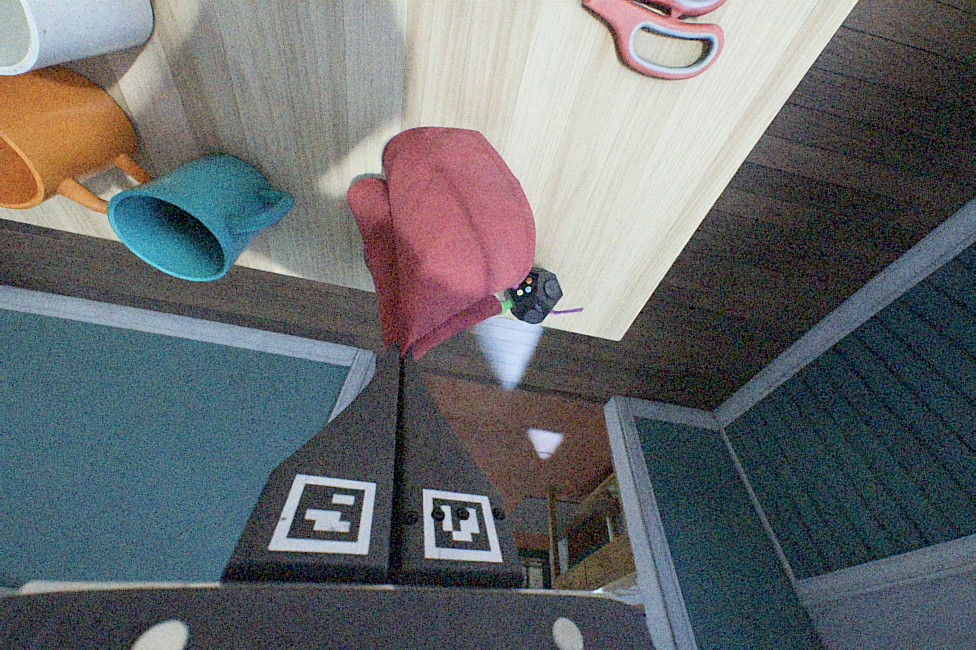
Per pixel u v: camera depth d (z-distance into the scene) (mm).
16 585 1025
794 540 1509
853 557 1313
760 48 265
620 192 341
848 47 947
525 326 1670
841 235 1296
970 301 1155
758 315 1562
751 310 1545
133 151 329
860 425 1362
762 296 1493
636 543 1537
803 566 1463
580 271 404
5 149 295
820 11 252
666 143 311
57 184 274
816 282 1435
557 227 369
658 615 1337
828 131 1076
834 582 1351
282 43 276
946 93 1007
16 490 1169
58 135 268
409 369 155
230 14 266
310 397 1595
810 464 1502
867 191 1189
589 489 2831
